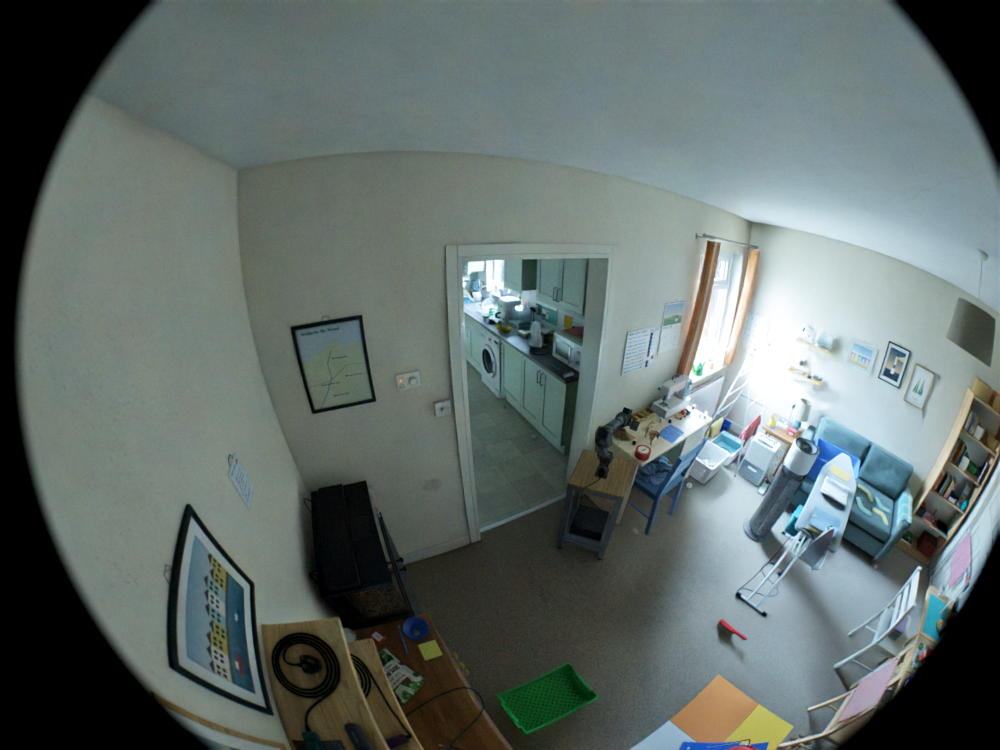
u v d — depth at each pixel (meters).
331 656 0.380
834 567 1.332
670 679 1.028
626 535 2.219
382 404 1.478
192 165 0.429
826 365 2.304
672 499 2.543
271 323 1.082
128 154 0.145
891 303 1.530
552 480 2.855
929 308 1.103
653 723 0.750
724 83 0.382
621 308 2.099
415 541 1.890
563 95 0.610
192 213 0.491
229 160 0.640
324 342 1.232
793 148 0.558
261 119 0.462
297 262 1.070
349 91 0.482
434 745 0.414
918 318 1.245
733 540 1.988
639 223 1.933
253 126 0.480
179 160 0.354
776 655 0.893
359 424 1.444
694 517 2.307
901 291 1.399
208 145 0.449
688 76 0.403
